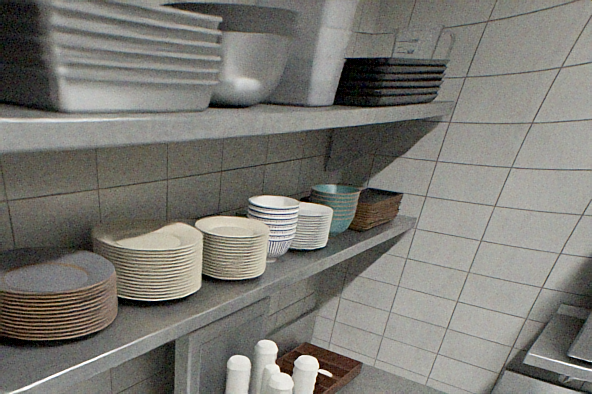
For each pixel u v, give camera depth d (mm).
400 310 1795
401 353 1856
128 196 1049
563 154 1376
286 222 1094
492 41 1389
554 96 1353
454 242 1601
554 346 1305
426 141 1547
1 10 586
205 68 729
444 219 1594
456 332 1703
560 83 1342
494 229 1521
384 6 1504
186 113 734
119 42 613
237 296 975
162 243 922
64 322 725
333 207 1286
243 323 1226
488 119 1439
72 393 1145
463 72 1439
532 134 1396
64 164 908
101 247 867
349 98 1132
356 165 1703
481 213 1526
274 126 850
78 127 571
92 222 1003
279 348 1865
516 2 1350
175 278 879
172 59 678
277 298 1741
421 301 1736
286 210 1078
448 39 1438
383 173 1658
